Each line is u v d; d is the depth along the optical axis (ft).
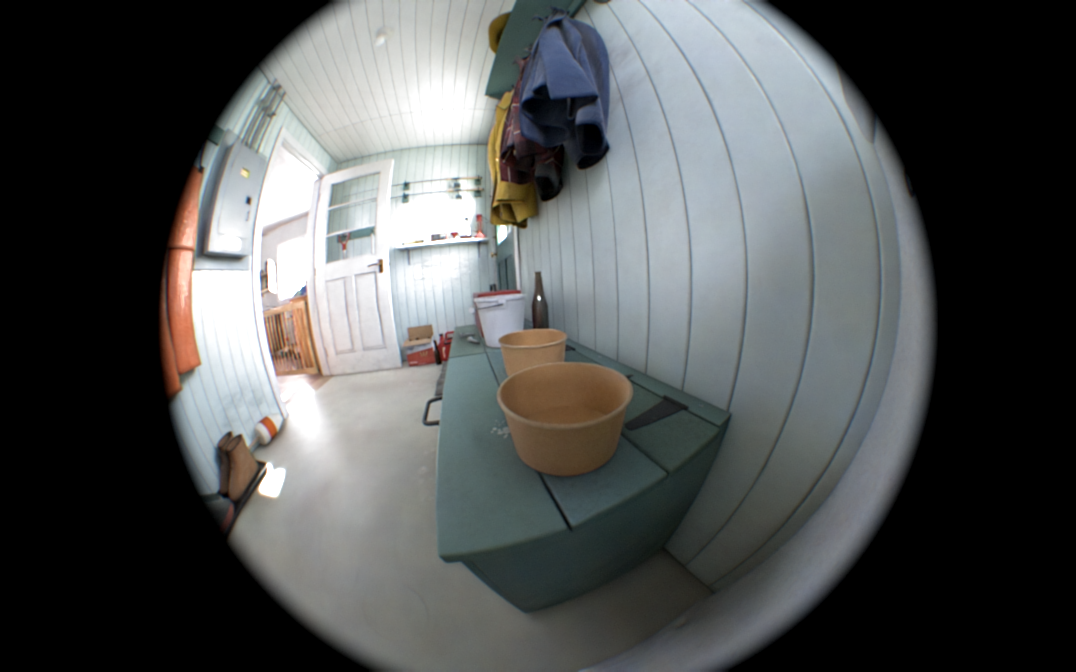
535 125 1.290
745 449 0.672
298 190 4.075
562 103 1.148
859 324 0.210
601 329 1.821
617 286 1.561
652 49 0.542
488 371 1.592
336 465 1.719
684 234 0.952
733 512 0.631
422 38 1.178
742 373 0.735
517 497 0.541
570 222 2.047
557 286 2.545
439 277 6.465
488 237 6.846
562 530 0.424
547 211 2.528
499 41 1.497
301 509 0.763
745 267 0.681
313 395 3.395
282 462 1.185
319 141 2.512
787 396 0.511
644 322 1.344
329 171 3.712
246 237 1.055
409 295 6.169
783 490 0.407
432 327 6.614
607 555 0.631
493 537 0.392
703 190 0.771
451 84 2.889
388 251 5.652
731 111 0.438
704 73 0.414
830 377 0.327
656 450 0.683
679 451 0.647
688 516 0.921
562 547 0.477
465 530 0.403
